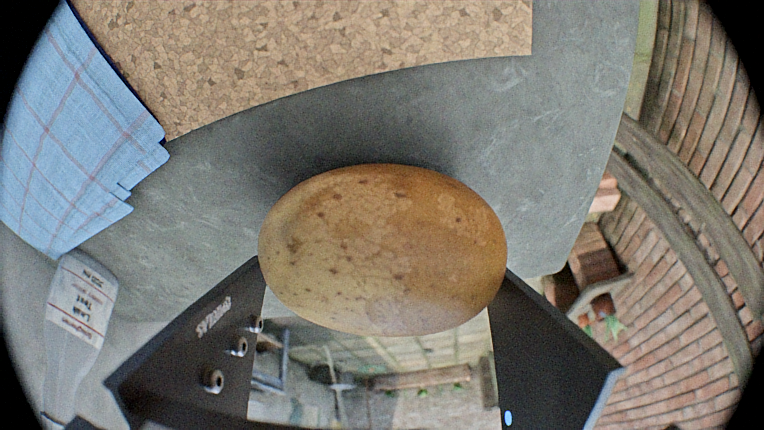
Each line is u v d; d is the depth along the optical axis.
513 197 0.134
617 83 0.084
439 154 0.113
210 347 0.064
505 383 0.082
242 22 0.065
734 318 0.445
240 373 0.080
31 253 0.147
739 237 0.443
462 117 0.100
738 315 0.464
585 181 0.126
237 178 0.116
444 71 0.086
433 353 3.545
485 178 0.124
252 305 0.095
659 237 0.993
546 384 0.059
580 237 1.527
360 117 0.099
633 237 1.205
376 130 0.104
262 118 0.096
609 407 1.416
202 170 0.111
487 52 0.077
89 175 0.084
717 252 0.555
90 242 0.143
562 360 0.055
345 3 0.065
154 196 0.119
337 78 0.084
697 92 0.560
